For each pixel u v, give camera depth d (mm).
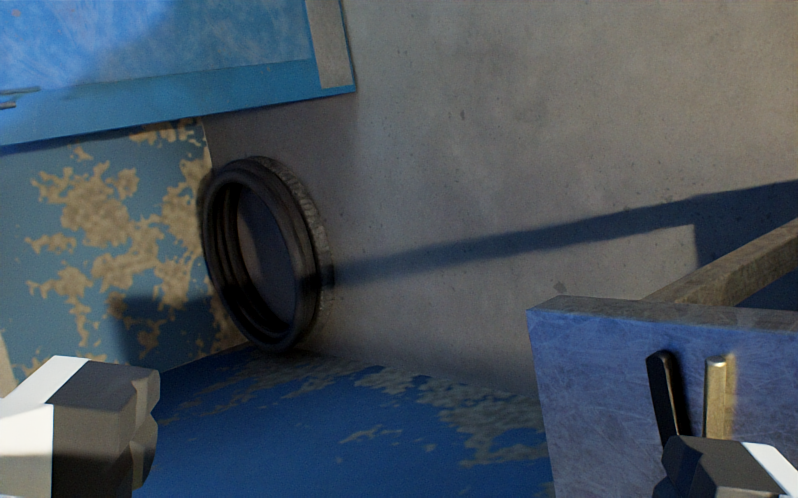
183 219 2791
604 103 1490
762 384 461
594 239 1595
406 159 1991
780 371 450
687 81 1348
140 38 1670
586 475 594
